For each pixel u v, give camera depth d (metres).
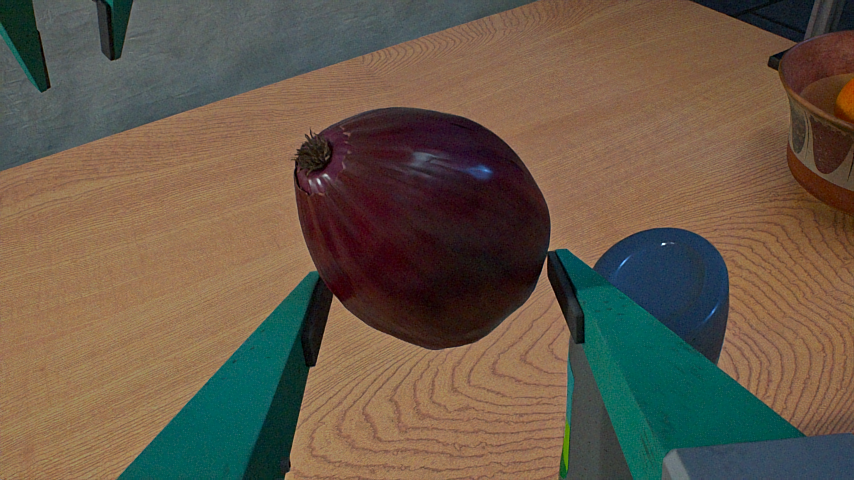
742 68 0.687
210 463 0.095
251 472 0.095
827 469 0.079
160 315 0.487
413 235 0.126
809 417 0.374
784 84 0.459
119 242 0.558
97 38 0.696
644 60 0.720
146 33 0.717
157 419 0.415
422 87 0.718
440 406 0.404
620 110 0.645
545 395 0.403
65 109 0.719
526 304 0.462
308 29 0.803
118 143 0.688
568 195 0.551
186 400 0.425
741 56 0.708
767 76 0.670
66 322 0.490
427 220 0.126
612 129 0.621
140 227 0.572
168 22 0.721
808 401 0.382
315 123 0.680
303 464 0.382
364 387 0.420
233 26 0.758
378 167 0.127
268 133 0.674
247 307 0.485
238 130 0.684
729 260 0.476
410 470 0.373
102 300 0.505
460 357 0.431
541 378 0.413
